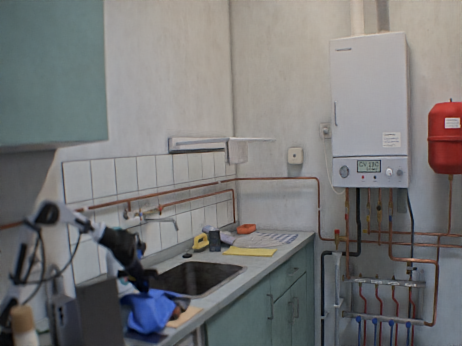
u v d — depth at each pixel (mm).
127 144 1795
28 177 1310
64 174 1457
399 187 2007
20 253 960
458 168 1902
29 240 971
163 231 2067
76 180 1516
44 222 975
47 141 1055
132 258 1180
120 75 1721
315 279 2662
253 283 1730
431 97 2142
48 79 1040
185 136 2231
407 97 1947
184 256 2100
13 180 1252
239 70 2670
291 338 2265
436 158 1955
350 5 2122
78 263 1540
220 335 1493
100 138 1250
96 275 1635
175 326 1241
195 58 2282
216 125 2545
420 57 2131
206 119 2430
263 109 2637
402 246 2361
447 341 2313
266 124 2645
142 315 1198
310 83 2460
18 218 1278
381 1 2023
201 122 2379
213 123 2509
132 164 1825
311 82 2456
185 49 2182
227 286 1620
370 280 2380
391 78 1931
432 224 2257
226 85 2643
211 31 2430
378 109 1989
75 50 1122
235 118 2744
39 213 965
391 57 1912
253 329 1772
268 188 2715
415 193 2276
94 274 1624
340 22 2306
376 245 2435
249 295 1722
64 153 1459
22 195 1290
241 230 2646
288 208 2671
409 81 2184
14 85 939
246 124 2713
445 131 1889
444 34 2046
